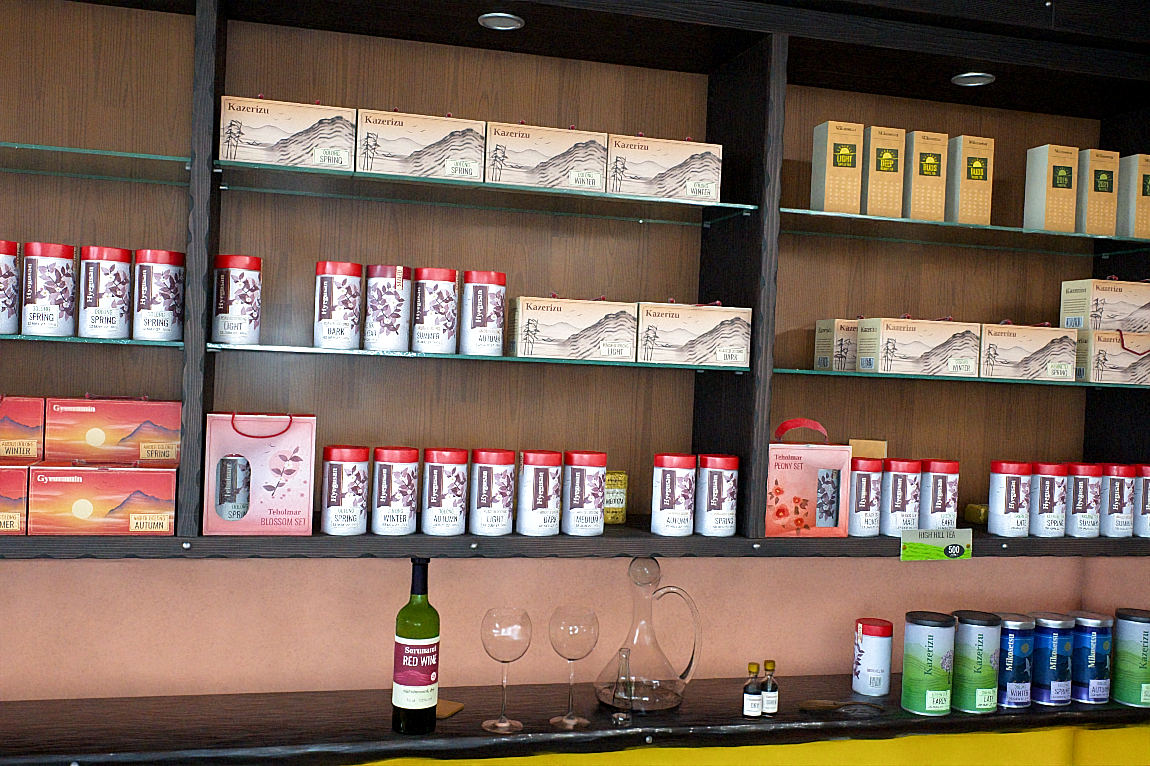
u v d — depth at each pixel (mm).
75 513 1678
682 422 2223
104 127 1936
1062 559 2482
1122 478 2164
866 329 2074
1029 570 2462
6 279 1666
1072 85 2176
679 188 1922
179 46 1963
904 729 2069
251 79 1995
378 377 2068
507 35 2006
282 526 1760
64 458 1777
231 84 1987
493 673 2162
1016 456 2421
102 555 1676
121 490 1694
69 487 1675
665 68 2180
